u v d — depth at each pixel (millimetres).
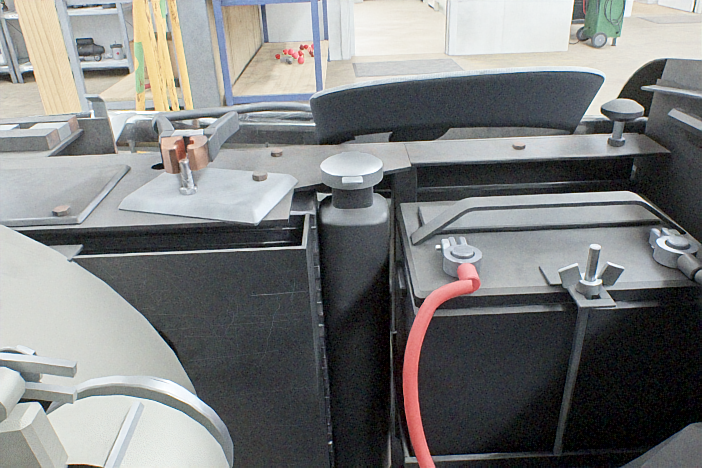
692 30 6078
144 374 474
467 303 446
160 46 1970
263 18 5014
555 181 661
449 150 611
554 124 590
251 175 536
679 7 7575
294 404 537
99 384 315
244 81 3734
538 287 444
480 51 5272
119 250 535
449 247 472
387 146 629
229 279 472
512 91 542
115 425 278
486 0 5069
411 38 6209
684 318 458
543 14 5133
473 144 625
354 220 521
